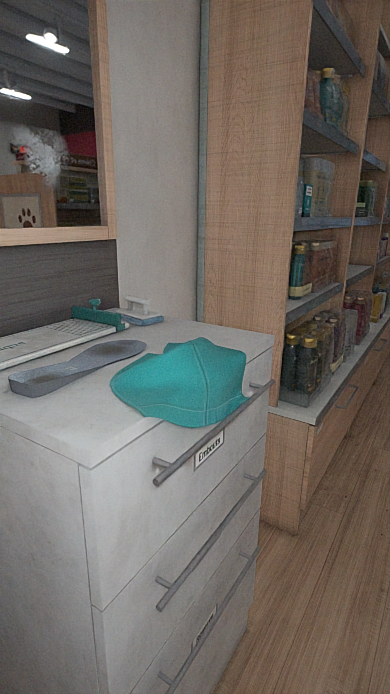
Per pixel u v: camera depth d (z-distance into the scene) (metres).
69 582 0.496
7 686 0.727
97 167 0.875
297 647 1.021
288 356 1.276
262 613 1.107
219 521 0.735
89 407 0.494
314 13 1.100
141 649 0.572
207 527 0.693
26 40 0.693
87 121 0.831
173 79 1.050
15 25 0.673
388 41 1.976
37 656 0.614
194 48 1.099
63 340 0.712
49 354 0.676
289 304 1.357
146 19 0.933
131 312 0.892
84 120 0.824
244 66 1.064
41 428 0.445
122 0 0.865
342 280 1.800
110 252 0.971
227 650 0.960
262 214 1.143
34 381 0.558
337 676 0.958
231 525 0.792
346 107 1.506
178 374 0.560
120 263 1.007
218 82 1.112
